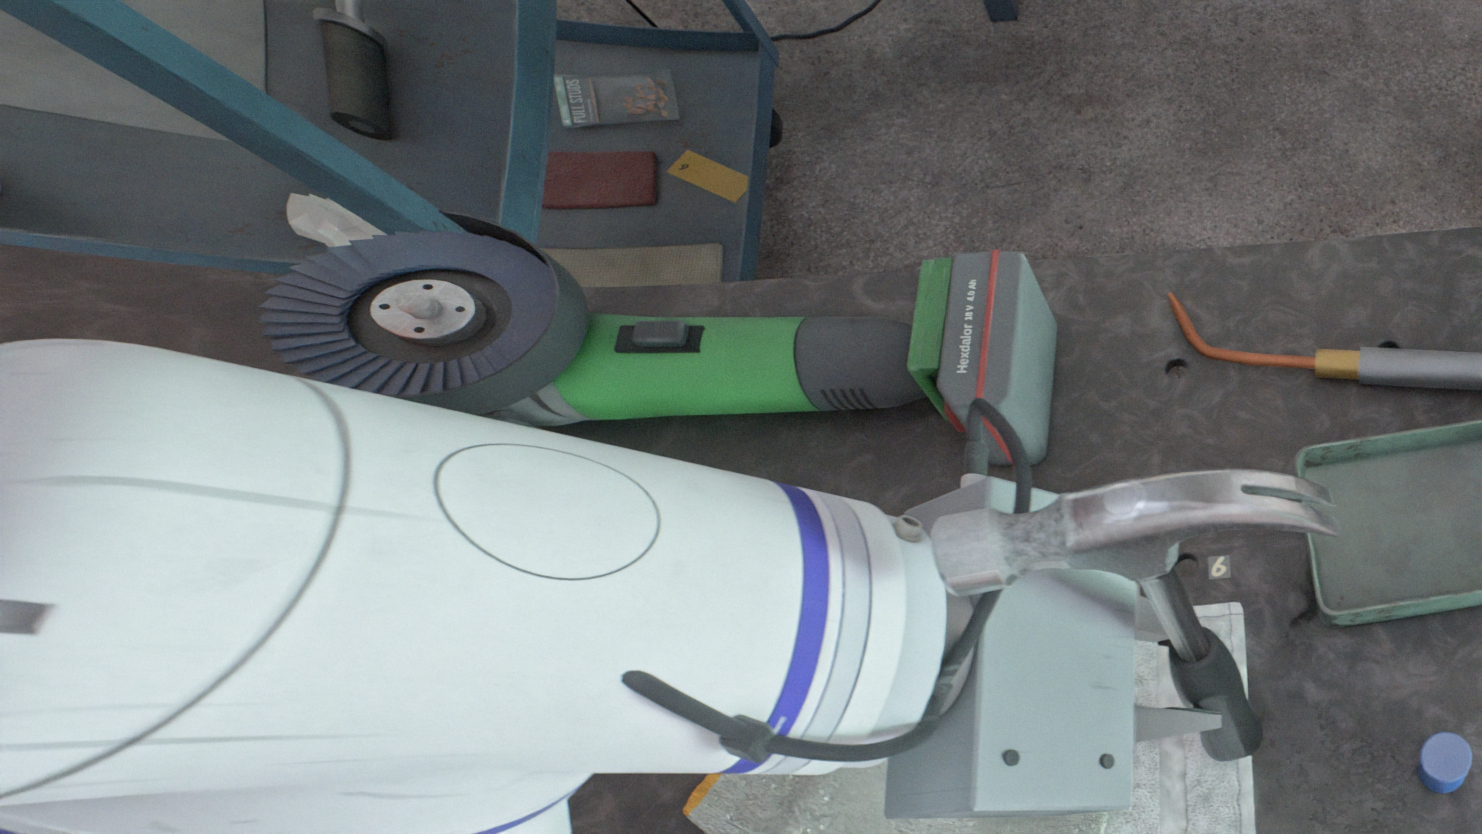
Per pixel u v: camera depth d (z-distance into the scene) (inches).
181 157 48.31
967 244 72.21
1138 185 74.08
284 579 10.20
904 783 16.45
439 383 25.15
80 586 9.77
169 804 11.71
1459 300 30.10
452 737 11.34
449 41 51.24
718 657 12.48
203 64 39.25
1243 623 26.53
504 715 11.40
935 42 78.67
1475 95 77.12
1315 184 74.19
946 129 75.78
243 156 48.52
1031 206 73.38
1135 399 28.90
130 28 38.25
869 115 76.17
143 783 10.77
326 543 10.37
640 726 12.30
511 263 26.38
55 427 10.03
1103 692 17.33
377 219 42.94
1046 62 78.08
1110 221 72.96
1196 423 28.64
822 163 74.60
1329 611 25.44
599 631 11.59
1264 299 30.09
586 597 11.49
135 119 48.70
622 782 25.13
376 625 10.52
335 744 10.92
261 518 10.17
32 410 10.11
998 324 26.22
